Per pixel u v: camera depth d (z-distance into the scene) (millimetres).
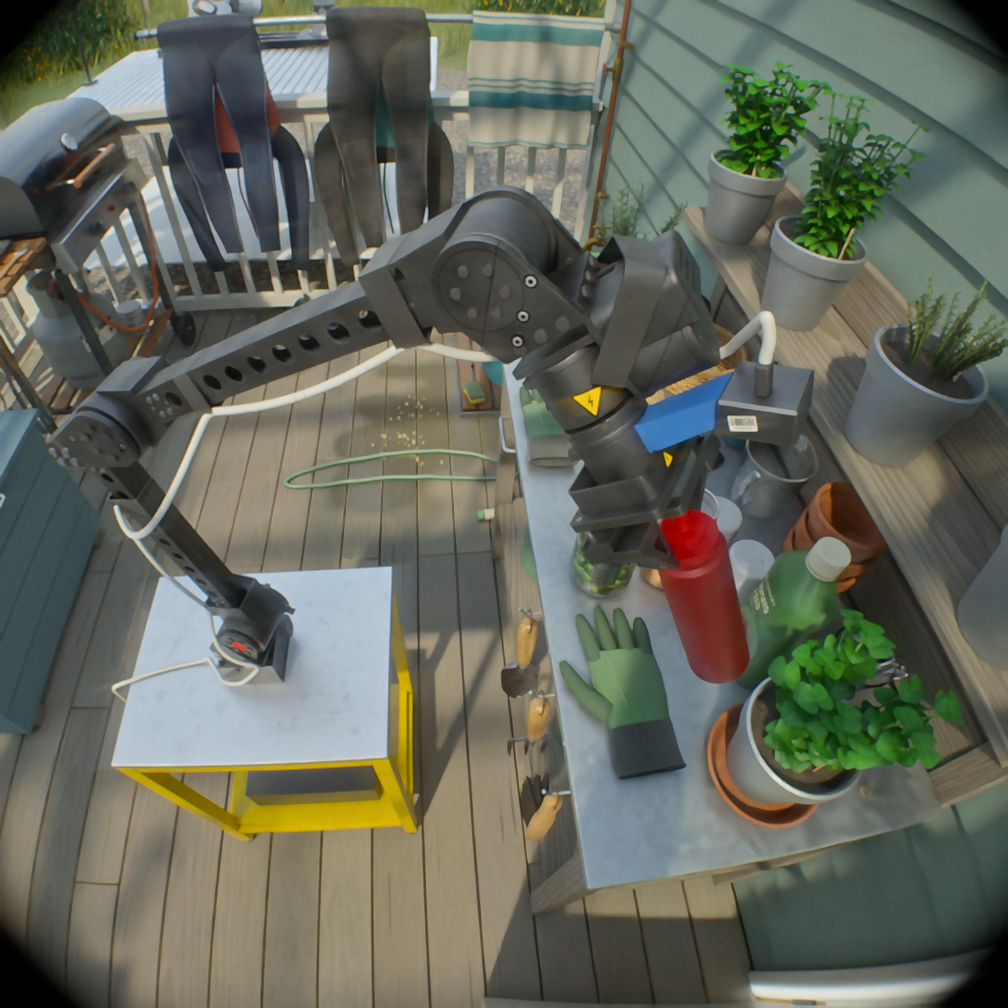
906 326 628
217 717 862
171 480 2008
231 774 1413
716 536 403
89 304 1829
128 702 863
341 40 1699
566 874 825
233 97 1770
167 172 3196
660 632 794
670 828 635
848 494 754
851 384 755
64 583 1602
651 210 1683
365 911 1244
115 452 484
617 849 619
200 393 436
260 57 1699
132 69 2519
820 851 907
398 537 1912
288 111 1971
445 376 2500
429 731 1521
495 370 2313
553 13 6847
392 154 2045
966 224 642
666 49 1479
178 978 1111
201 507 1945
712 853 619
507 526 1608
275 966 1154
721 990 1168
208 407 442
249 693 891
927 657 695
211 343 2516
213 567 712
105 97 2198
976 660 500
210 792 1379
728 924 1259
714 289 1226
